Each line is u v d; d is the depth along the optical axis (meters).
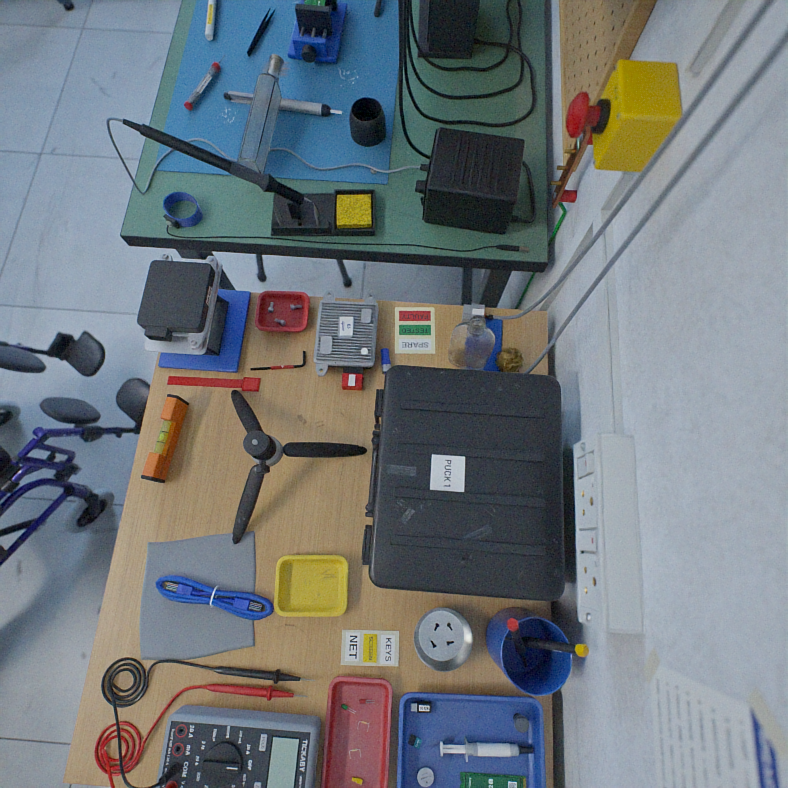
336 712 0.625
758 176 0.336
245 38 0.929
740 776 0.312
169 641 0.651
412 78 0.904
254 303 0.789
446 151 0.747
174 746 0.580
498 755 0.602
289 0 0.956
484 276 0.954
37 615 1.355
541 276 0.898
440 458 0.598
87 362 1.424
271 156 0.854
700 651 0.362
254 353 0.765
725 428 0.352
